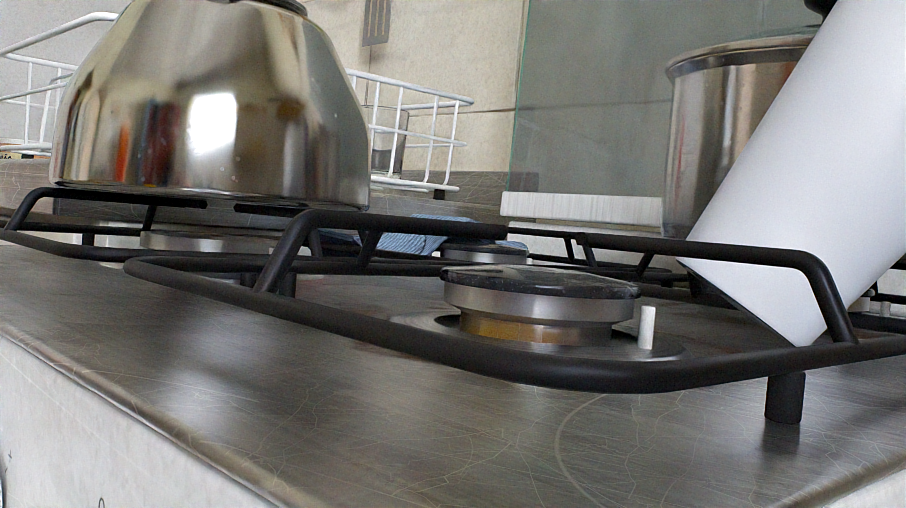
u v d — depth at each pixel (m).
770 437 0.164
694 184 0.398
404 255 0.512
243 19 0.394
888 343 0.219
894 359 0.310
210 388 0.165
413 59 1.088
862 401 0.214
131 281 0.357
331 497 0.108
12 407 0.217
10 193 0.638
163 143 0.366
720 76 0.385
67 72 1.715
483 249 0.585
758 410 0.190
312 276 0.451
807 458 0.150
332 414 0.153
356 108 0.433
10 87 1.642
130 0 1.794
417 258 0.502
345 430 0.142
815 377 0.248
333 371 0.194
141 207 0.600
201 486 0.133
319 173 0.398
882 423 0.187
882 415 0.197
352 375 0.191
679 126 0.417
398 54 1.113
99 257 0.320
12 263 0.393
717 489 0.126
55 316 0.241
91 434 0.171
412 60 1.090
